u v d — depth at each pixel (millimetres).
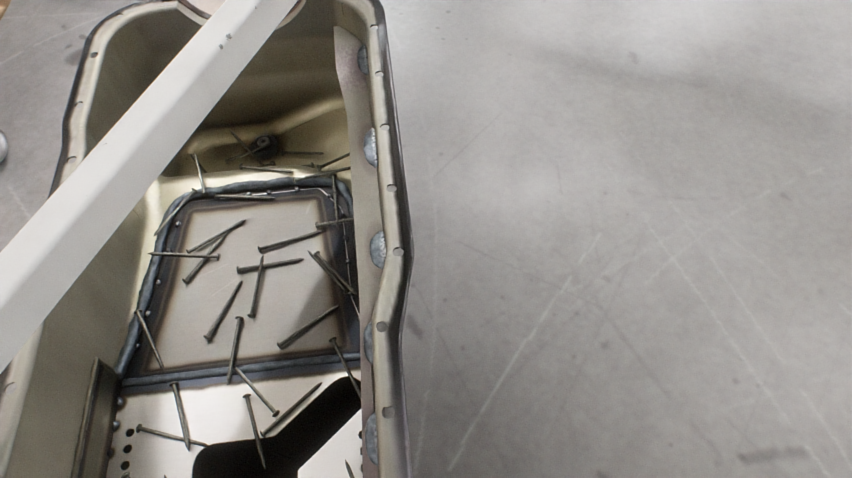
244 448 499
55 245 293
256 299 453
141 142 326
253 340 435
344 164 560
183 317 448
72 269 307
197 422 405
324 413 512
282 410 407
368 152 447
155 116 334
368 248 409
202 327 443
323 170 568
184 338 438
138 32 504
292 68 560
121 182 321
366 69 488
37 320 296
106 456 392
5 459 305
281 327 440
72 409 364
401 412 308
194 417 407
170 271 470
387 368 321
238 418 405
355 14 491
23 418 320
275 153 604
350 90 480
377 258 403
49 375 346
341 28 516
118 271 440
